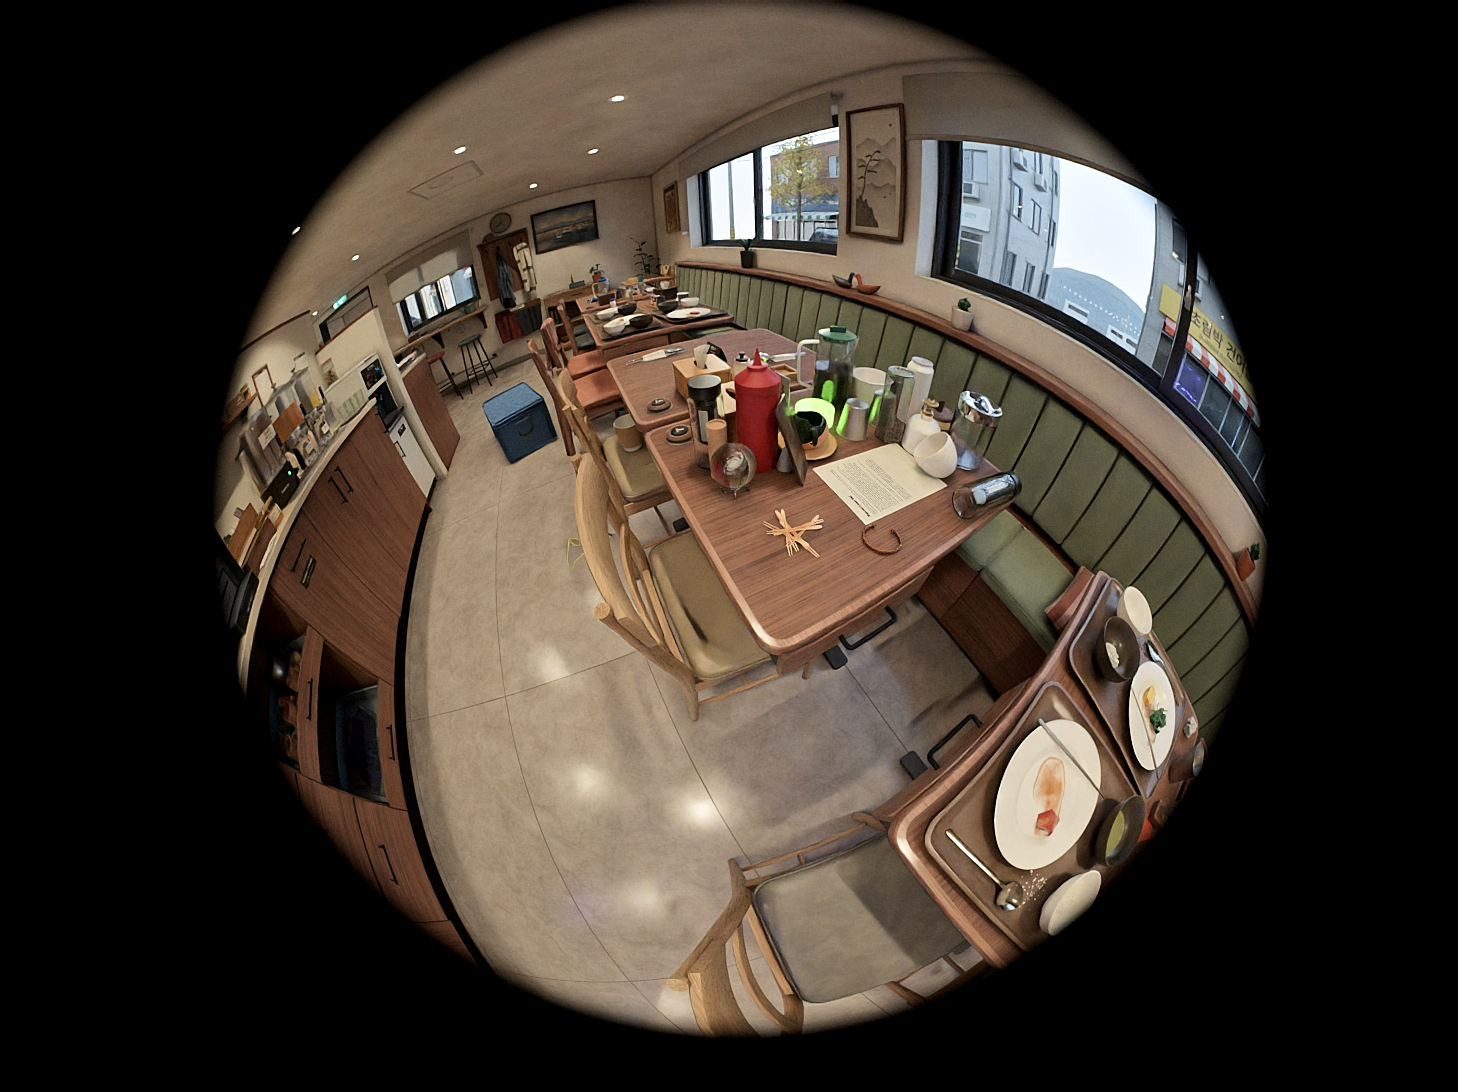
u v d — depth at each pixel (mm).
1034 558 813
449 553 1460
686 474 676
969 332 942
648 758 876
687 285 2840
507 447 1925
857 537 551
